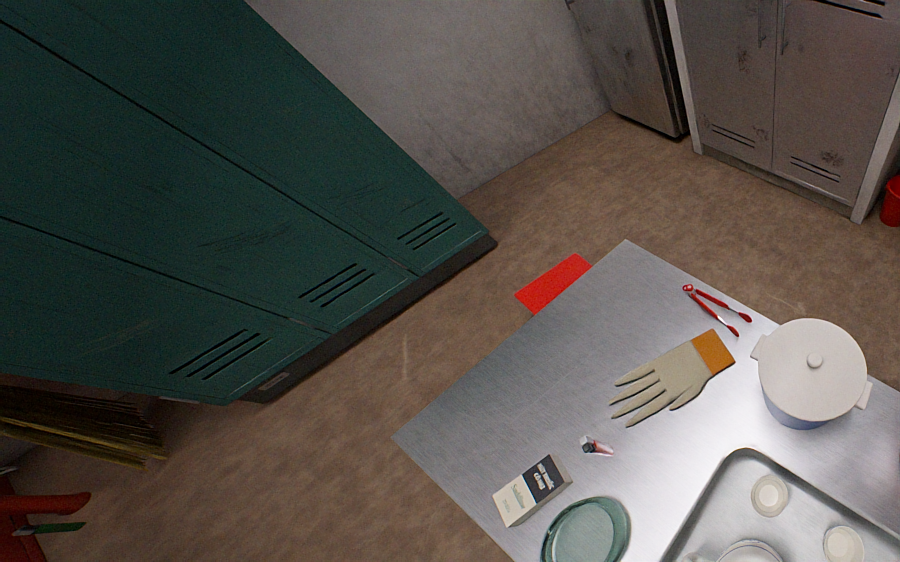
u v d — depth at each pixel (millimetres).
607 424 504
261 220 800
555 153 1631
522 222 1389
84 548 800
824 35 965
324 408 983
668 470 474
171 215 700
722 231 1399
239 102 702
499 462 473
